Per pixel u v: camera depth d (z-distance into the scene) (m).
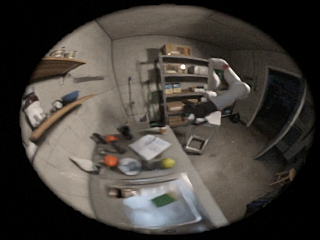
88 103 0.496
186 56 0.893
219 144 1.343
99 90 0.692
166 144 0.496
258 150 0.948
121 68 1.093
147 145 0.496
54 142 0.125
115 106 1.148
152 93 1.613
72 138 0.268
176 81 1.564
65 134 0.220
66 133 0.230
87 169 0.203
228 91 0.266
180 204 0.151
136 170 0.335
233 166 0.854
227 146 1.263
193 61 1.219
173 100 1.856
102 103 0.751
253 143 1.151
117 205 0.105
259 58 0.504
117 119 1.137
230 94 0.258
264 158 0.718
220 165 0.940
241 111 1.790
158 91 1.604
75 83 0.303
